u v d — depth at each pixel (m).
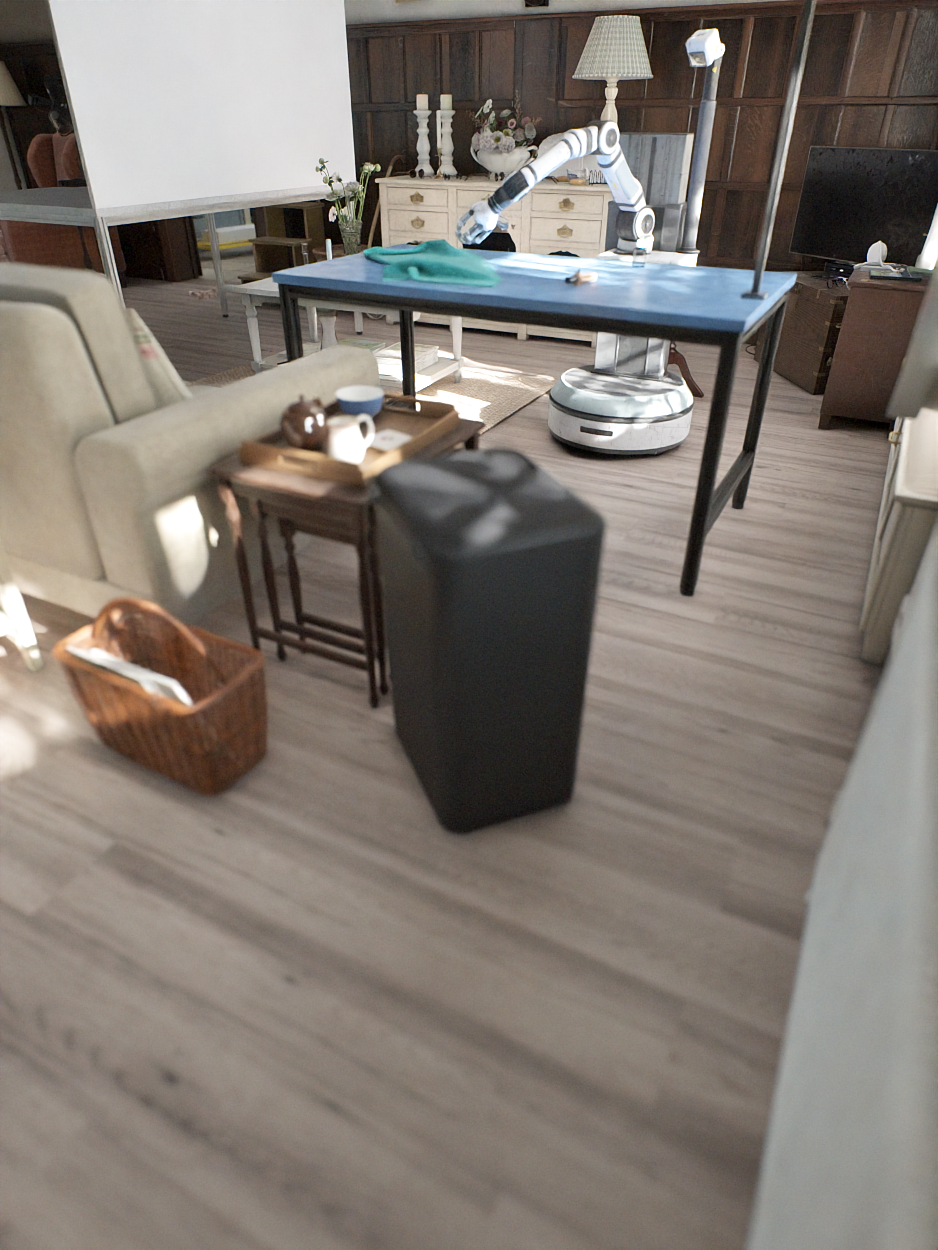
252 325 3.928
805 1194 0.648
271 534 2.124
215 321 5.460
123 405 1.805
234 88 3.720
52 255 6.035
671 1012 1.242
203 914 1.395
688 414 3.243
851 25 3.976
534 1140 1.087
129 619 1.781
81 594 1.933
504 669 1.350
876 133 4.136
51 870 1.476
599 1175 1.051
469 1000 1.259
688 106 4.452
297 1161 1.065
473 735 1.407
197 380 4.183
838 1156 0.587
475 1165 1.061
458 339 4.020
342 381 2.163
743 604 2.285
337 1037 1.208
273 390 1.961
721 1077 1.158
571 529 1.258
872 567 2.185
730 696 1.921
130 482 1.651
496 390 4.036
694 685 1.959
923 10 3.829
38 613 2.242
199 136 3.614
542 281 2.324
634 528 2.708
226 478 1.703
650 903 1.415
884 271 3.338
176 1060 1.179
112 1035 1.211
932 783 0.631
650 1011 1.244
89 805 1.616
